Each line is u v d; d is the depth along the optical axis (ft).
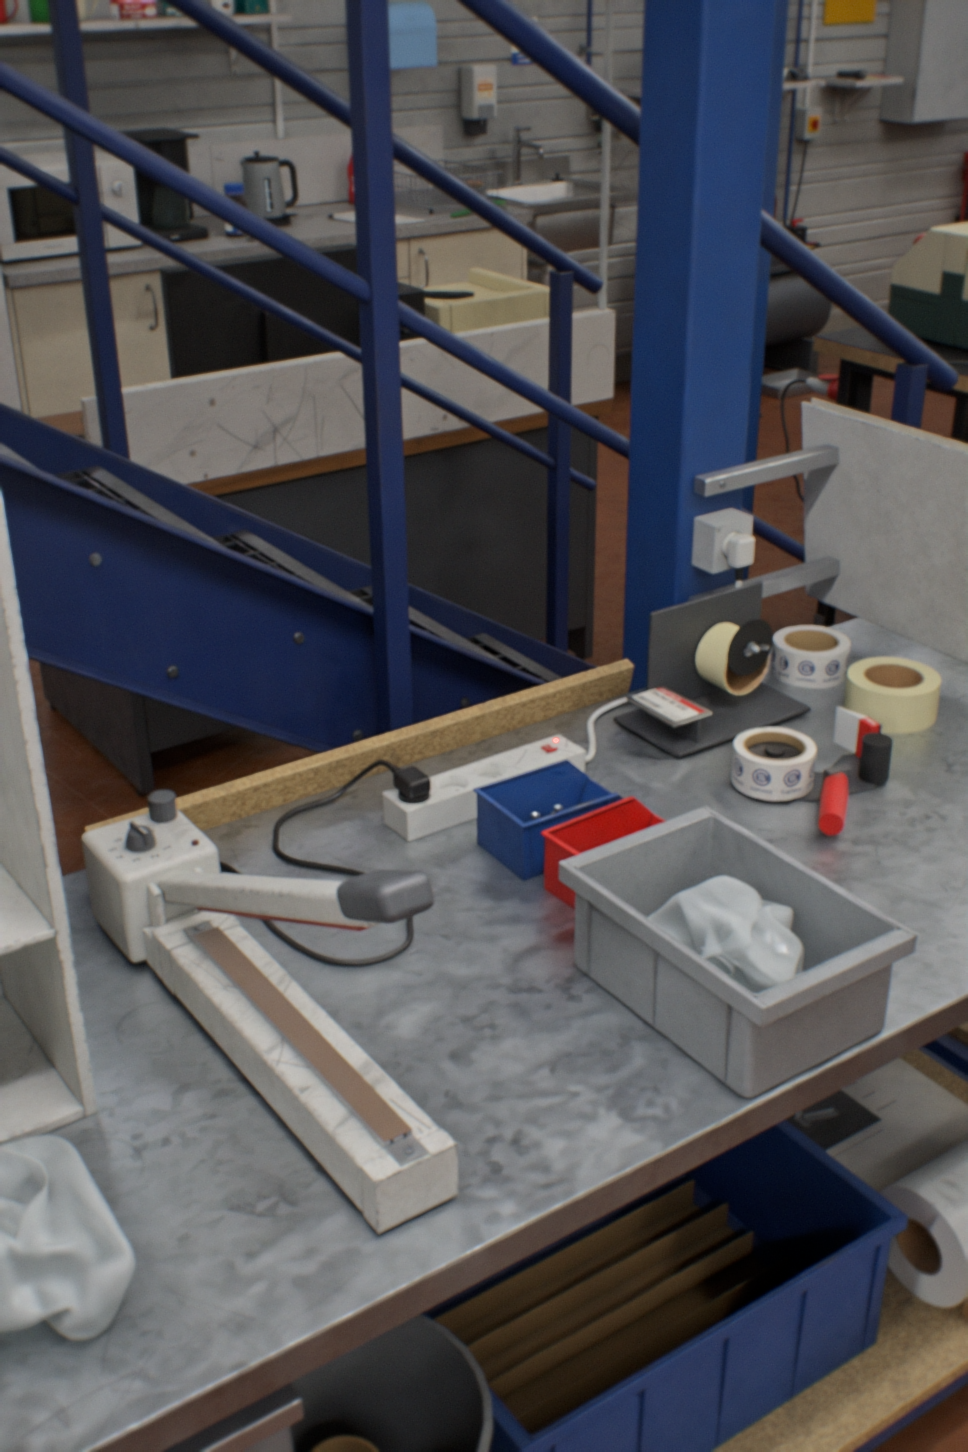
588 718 7.122
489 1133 4.693
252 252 17.073
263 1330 4.043
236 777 12.593
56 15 8.824
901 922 5.662
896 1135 8.019
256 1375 3.970
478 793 6.023
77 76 9.003
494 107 19.947
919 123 24.766
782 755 6.481
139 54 17.575
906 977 5.369
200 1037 5.106
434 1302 4.271
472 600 13.379
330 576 11.041
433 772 6.681
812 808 6.390
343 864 6.035
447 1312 6.824
